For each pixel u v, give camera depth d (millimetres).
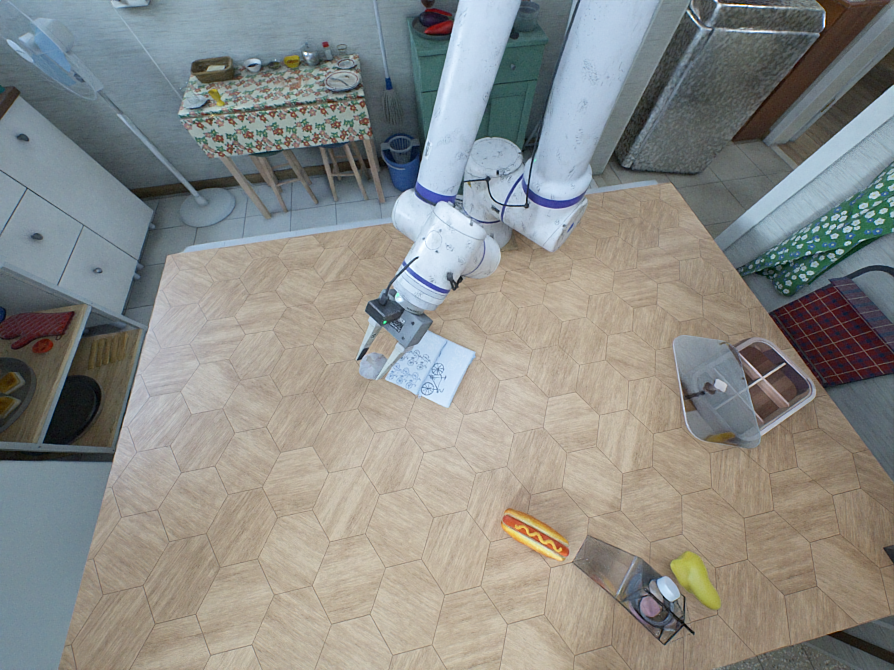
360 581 645
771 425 741
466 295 956
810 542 677
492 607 627
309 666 588
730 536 681
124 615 619
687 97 1928
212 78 1623
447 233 464
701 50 1725
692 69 1798
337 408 802
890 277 940
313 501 709
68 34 1376
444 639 605
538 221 755
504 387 828
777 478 733
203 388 824
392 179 2278
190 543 673
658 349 878
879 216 870
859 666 890
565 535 681
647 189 1167
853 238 929
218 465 741
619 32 419
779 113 2436
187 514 697
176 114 1876
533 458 751
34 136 1472
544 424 786
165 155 2068
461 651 598
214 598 632
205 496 713
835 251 1019
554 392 823
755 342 846
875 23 1917
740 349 831
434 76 1636
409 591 638
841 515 700
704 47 1705
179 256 1020
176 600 630
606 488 722
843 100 2881
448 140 518
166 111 1852
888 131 893
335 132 1719
